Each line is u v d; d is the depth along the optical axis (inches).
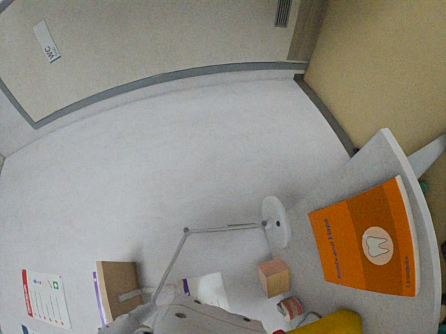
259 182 29.93
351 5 17.30
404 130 18.66
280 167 31.27
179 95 41.13
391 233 4.77
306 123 36.67
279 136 34.69
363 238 6.61
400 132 19.72
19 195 28.14
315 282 12.39
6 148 32.21
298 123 36.59
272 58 37.96
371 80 22.90
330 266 9.53
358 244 6.97
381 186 5.40
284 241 17.23
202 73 38.73
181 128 35.83
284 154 32.61
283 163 31.66
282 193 28.89
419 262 3.11
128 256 24.02
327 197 10.39
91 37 22.43
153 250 24.68
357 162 7.30
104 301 13.06
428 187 14.47
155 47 29.78
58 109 32.86
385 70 18.52
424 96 12.12
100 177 30.67
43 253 22.38
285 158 32.18
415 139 16.49
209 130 35.43
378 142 5.67
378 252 5.46
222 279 22.68
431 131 12.55
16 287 16.66
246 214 27.36
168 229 26.31
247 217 27.12
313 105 39.94
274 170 30.99
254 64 38.98
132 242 25.14
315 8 24.58
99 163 32.20
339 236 8.64
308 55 37.62
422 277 2.69
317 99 40.96
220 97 40.44
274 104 39.43
